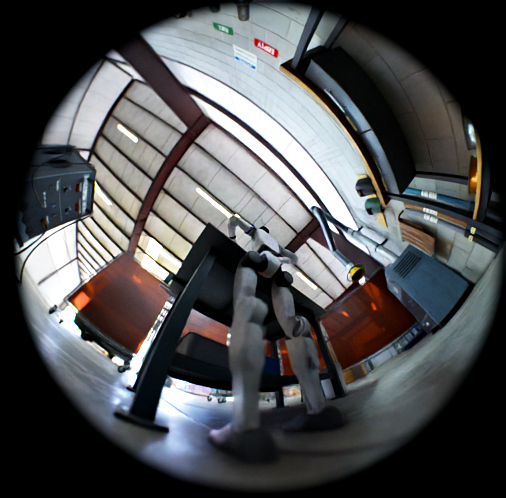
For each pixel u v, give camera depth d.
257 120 2.116
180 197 5.637
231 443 0.065
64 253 3.582
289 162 3.301
